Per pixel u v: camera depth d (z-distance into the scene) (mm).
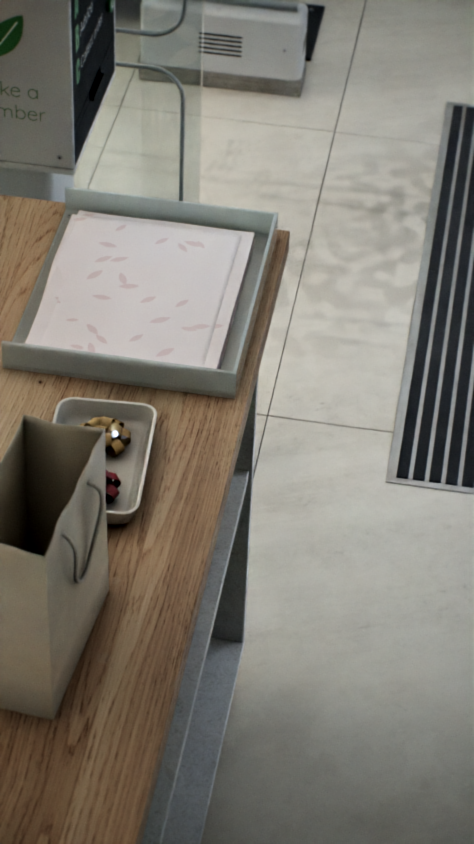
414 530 3453
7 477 1952
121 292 2472
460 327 3886
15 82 2646
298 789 3014
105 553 2060
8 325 2445
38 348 2385
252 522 3456
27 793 1897
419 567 3384
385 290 3978
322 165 4315
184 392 2357
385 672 3200
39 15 2572
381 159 4340
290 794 3006
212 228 2585
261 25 4417
